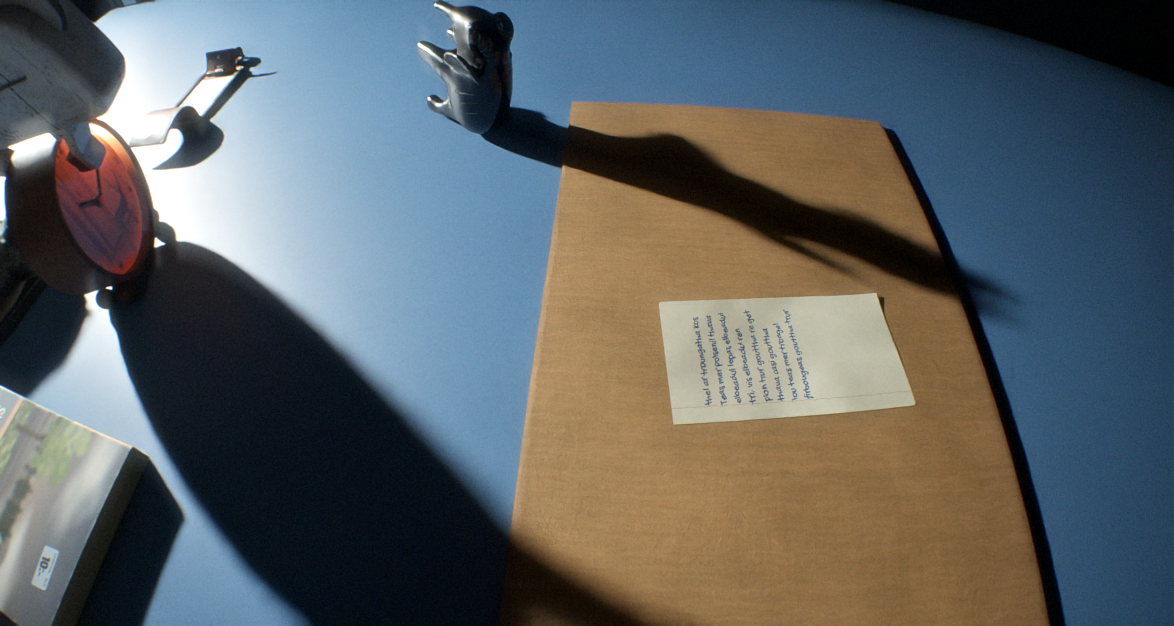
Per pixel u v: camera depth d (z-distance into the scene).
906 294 0.291
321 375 0.277
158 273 0.329
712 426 0.250
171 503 0.231
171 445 0.251
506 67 0.339
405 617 0.204
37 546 0.195
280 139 0.414
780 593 0.201
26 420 0.240
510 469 0.245
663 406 0.257
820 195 0.342
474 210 0.348
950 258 0.312
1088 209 0.340
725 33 0.492
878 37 0.497
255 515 0.230
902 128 0.397
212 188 0.381
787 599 0.199
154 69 0.538
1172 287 0.289
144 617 0.195
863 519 0.217
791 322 0.283
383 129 0.411
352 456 0.249
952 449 0.233
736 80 0.437
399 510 0.233
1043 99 0.438
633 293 0.298
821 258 0.309
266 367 0.281
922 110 0.414
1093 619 0.175
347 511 0.232
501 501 0.236
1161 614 0.168
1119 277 0.297
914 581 0.198
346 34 0.529
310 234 0.343
